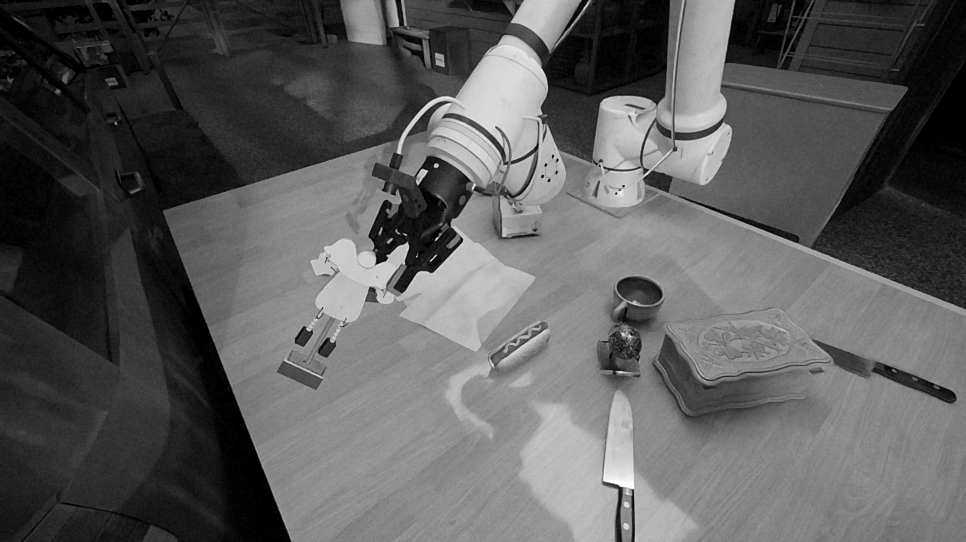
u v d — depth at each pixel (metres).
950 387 0.763
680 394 0.754
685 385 0.734
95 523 0.517
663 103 1.033
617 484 0.649
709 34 0.822
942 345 0.838
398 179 0.454
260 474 1.049
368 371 0.836
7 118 0.987
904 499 0.618
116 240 0.974
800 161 2.050
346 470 0.680
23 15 5.187
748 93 2.073
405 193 0.492
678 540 0.586
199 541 0.683
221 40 7.177
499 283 1.032
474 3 5.453
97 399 0.573
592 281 1.029
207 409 0.851
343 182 1.503
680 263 1.073
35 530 0.459
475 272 1.064
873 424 0.712
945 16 1.919
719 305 0.949
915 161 3.321
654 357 0.826
